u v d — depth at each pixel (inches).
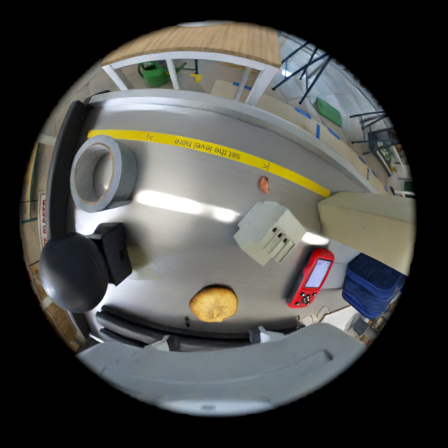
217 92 35.16
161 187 7.59
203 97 6.08
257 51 5.89
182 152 7.35
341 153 42.15
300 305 9.00
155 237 8.04
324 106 36.98
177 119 6.94
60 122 27.51
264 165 7.83
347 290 8.89
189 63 31.36
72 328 37.24
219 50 5.94
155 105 6.59
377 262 7.26
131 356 2.31
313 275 8.60
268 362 2.15
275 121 6.62
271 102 36.96
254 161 7.75
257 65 7.20
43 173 30.79
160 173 7.45
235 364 2.32
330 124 39.70
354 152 42.58
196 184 7.73
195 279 8.71
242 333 10.03
